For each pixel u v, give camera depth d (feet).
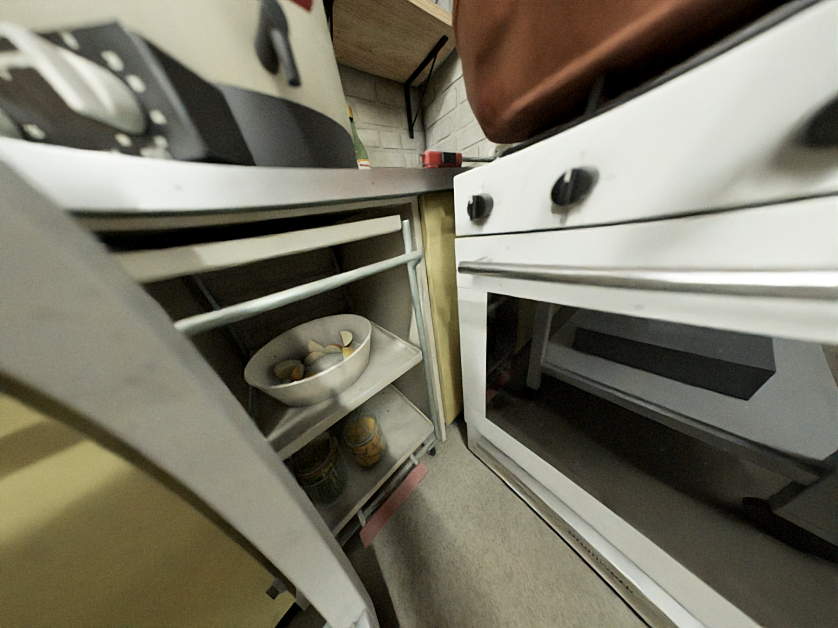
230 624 1.218
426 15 2.123
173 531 0.932
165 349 0.435
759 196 0.562
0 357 0.350
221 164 0.690
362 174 0.923
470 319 1.407
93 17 0.618
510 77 0.784
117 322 0.393
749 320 0.621
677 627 1.104
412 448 1.928
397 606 1.575
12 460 0.670
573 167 0.677
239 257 0.799
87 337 0.381
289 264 2.561
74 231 0.396
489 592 1.559
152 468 0.854
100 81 0.549
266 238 0.836
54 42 0.572
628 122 0.643
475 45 0.832
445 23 2.244
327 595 0.957
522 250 0.966
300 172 0.778
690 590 1.058
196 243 2.038
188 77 0.617
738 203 0.579
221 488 0.568
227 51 0.690
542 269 0.765
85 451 0.730
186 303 1.818
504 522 1.822
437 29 2.280
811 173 0.527
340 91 1.050
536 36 0.683
